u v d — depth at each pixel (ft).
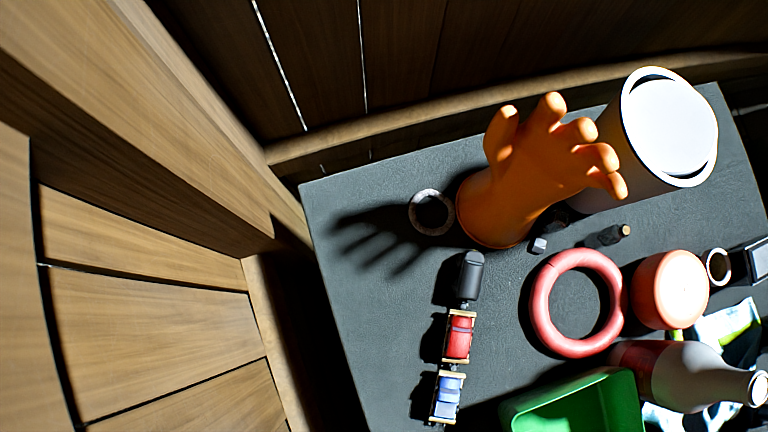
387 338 1.869
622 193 1.061
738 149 2.017
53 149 0.748
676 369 1.277
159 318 1.344
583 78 2.699
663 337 1.859
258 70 1.844
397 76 2.313
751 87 4.297
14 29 0.446
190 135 1.276
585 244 1.931
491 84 2.682
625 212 1.955
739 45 2.800
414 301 1.893
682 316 1.634
